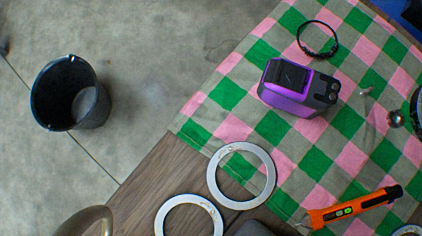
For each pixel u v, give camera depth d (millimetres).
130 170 1230
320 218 337
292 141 378
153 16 1359
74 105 1279
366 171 369
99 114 1136
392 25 408
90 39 1347
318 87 310
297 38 399
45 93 1098
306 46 402
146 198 370
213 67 1304
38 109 1041
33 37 1363
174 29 1343
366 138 374
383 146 369
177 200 364
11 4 1414
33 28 1373
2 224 1189
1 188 1222
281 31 405
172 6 1366
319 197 364
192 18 1351
